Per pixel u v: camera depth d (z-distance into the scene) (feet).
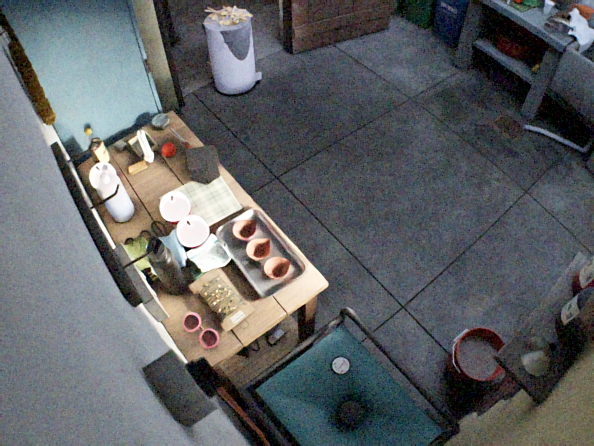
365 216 8.036
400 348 6.677
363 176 8.547
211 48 8.845
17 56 2.695
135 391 1.081
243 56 9.034
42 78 4.257
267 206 8.156
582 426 1.929
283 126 9.297
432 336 6.777
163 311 3.643
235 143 9.031
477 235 7.810
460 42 10.003
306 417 3.783
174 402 1.364
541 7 8.366
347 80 10.177
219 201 4.968
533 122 9.574
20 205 1.020
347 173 8.586
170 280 4.040
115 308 1.763
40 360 0.561
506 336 6.718
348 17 10.461
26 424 0.387
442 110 9.655
